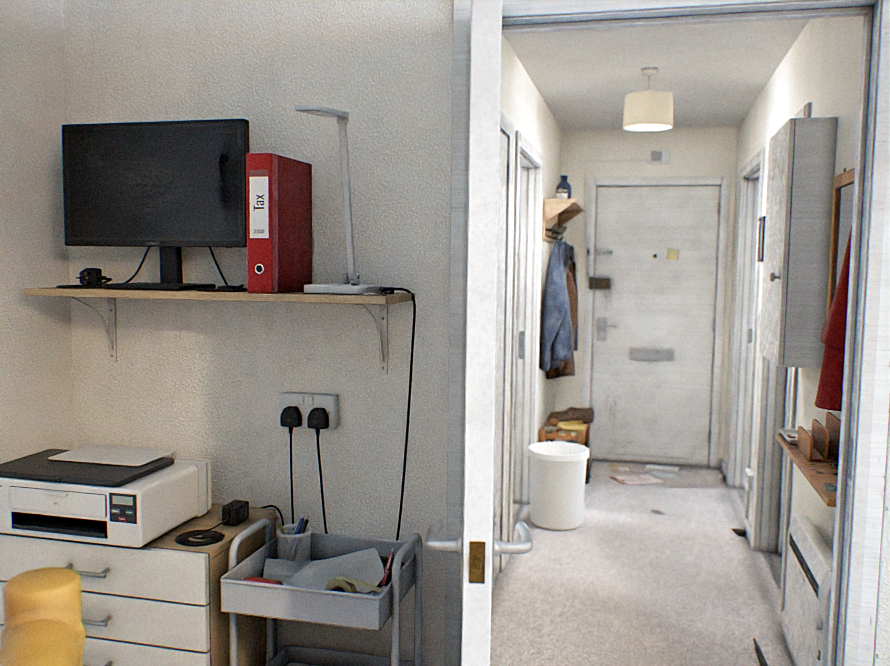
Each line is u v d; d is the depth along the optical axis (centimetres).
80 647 92.5
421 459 201.6
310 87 200.2
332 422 202.7
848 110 250.0
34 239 207.4
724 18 180.8
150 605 180.3
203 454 215.8
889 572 178.3
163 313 215.0
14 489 183.9
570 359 493.2
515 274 388.0
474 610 114.2
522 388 483.8
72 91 215.9
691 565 392.9
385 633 207.8
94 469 188.0
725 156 563.1
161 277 207.0
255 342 209.5
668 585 368.0
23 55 201.6
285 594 170.8
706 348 576.9
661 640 313.8
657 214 577.1
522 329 480.9
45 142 210.0
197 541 183.7
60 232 216.6
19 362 203.8
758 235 424.9
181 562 177.5
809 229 268.6
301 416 203.9
